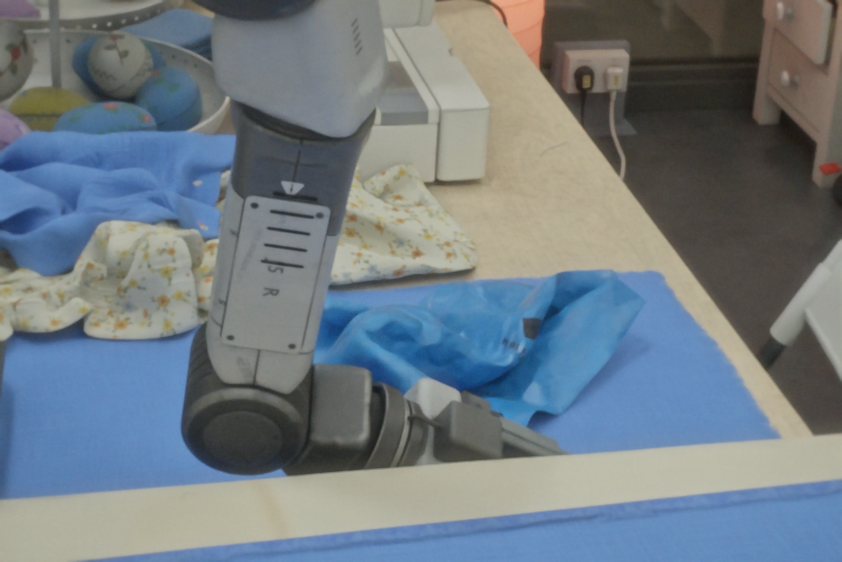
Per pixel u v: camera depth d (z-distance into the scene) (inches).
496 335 57.59
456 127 69.33
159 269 58.80
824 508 41.08
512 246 66.30
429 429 45.39
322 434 43.78
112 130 68.59
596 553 39.18
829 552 39.63
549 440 48.07
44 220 61.83
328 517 39.90
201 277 61.26
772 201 143.30
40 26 79.21
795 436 56.03
